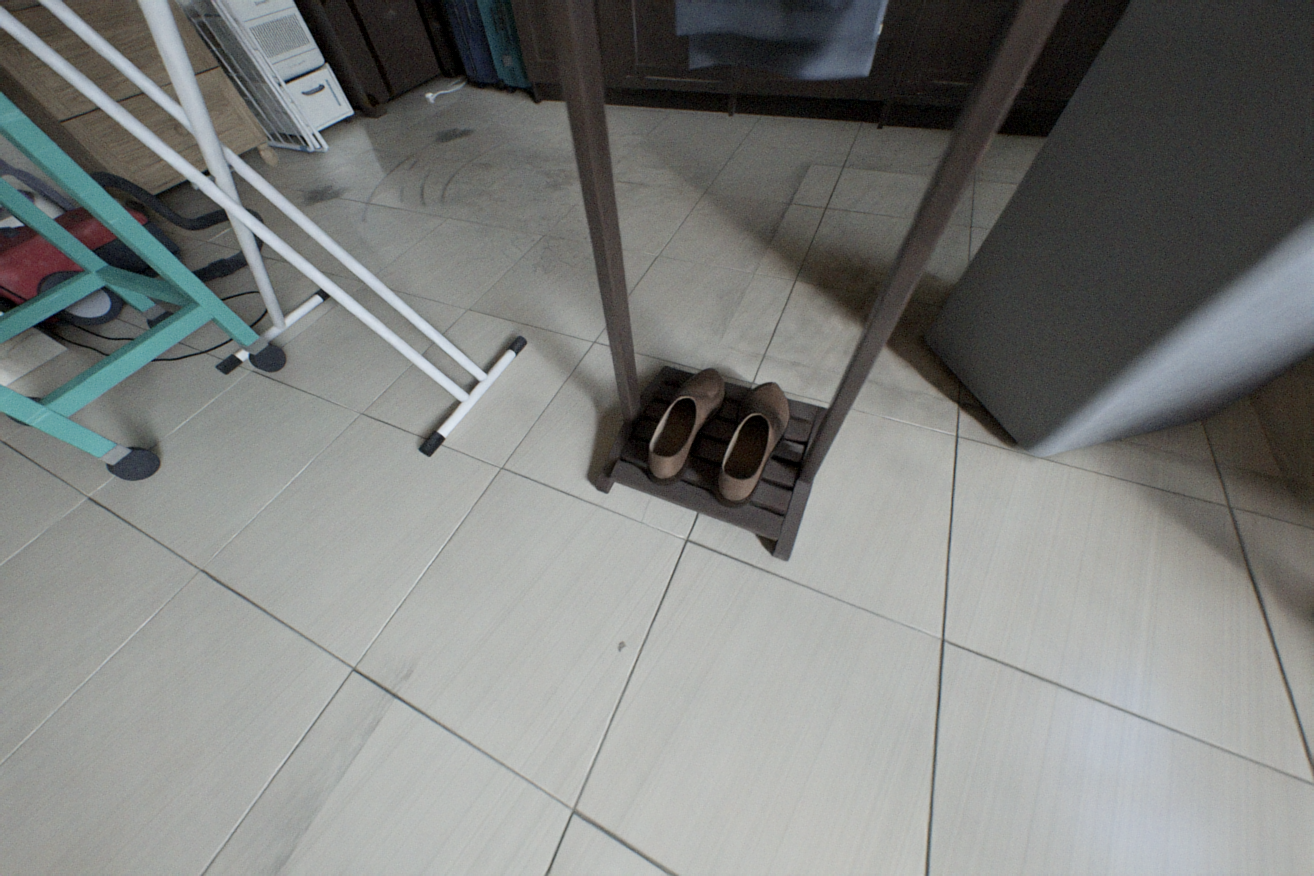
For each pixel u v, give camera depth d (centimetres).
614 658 63.2
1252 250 45.4
